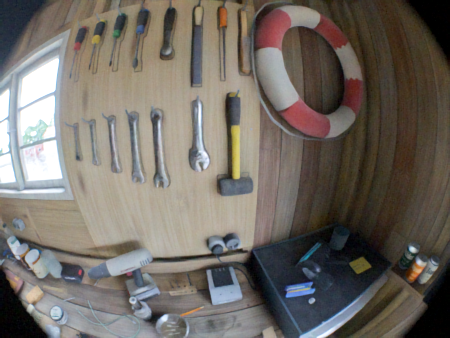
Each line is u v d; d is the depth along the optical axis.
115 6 0.306
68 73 0.303
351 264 0.467
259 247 0.663
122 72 0.366
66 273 0.358
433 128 0.238
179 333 0.304
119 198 0.462
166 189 0.493
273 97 0.442
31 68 0.246
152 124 0.433
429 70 0.174
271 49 0.373
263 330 0.325
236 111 0.444
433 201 0.246
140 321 0.323
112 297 0.385
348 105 0.507
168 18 0.325
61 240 0.441
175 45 0.382
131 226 0.496
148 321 0.332
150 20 0.332
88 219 0.448
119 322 0.290
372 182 0.595
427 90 0.221
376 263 0.415
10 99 0.210
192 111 0.451
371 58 0.453
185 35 0.378
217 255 0.538
